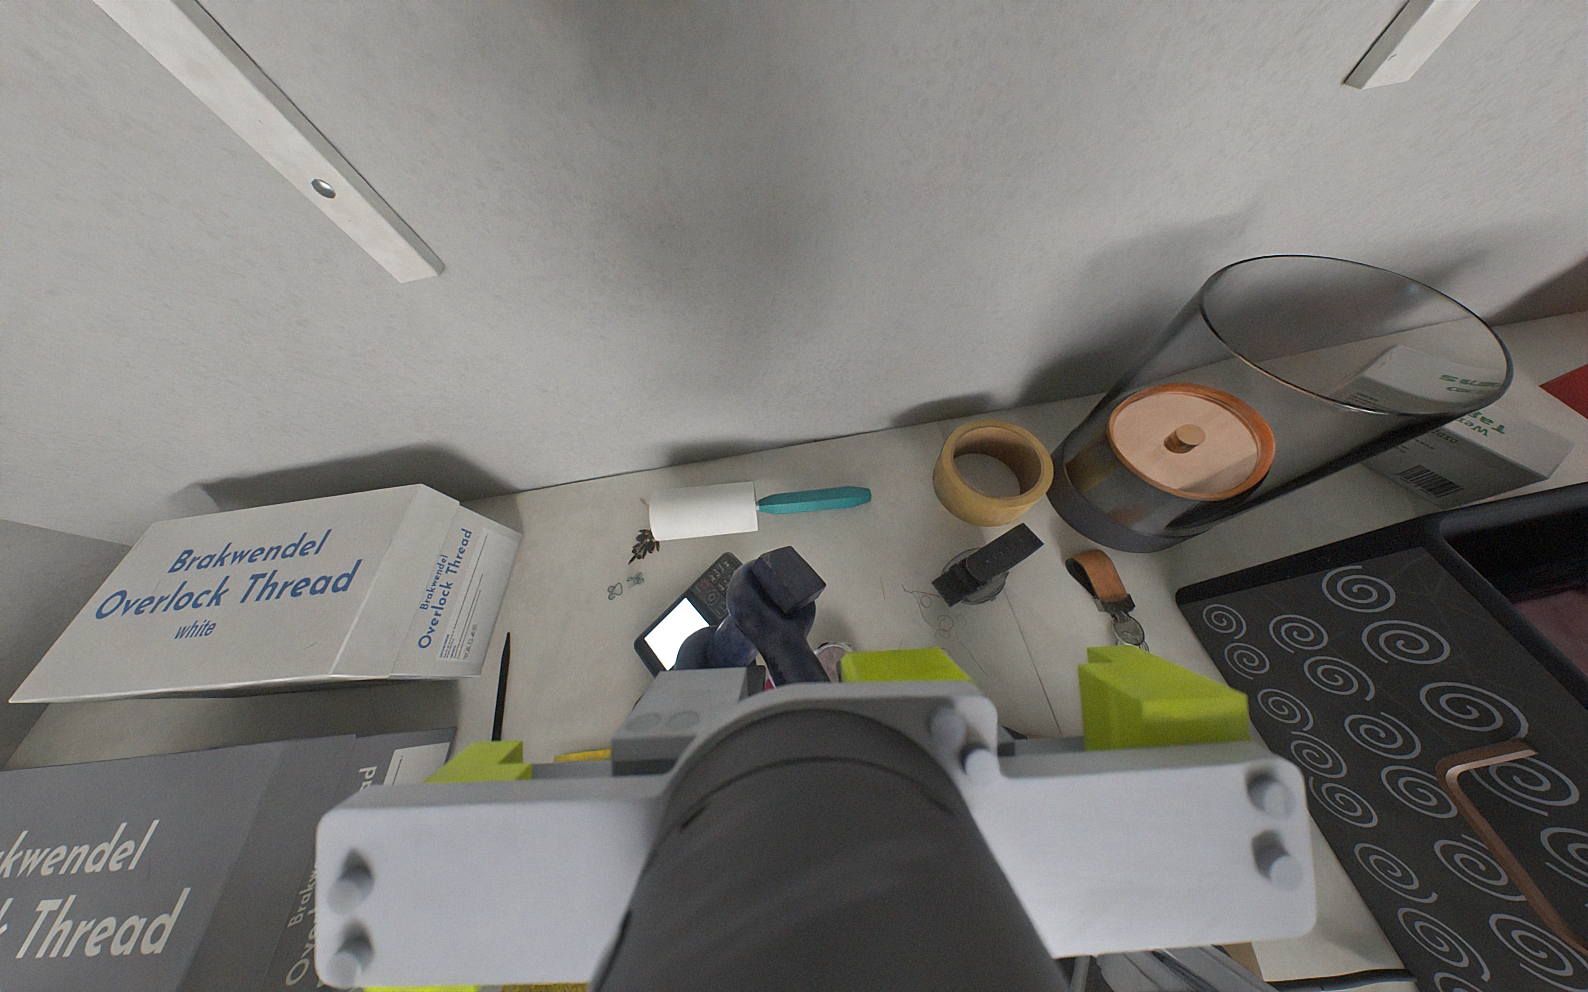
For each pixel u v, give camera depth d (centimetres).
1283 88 19.9
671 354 31.0
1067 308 31.4
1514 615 14.9
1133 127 20.8
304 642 26.1
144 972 18.0
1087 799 5.9
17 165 16.8
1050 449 39.4
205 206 19.1
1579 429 33.0
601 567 39.5
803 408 38.8
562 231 22.2
